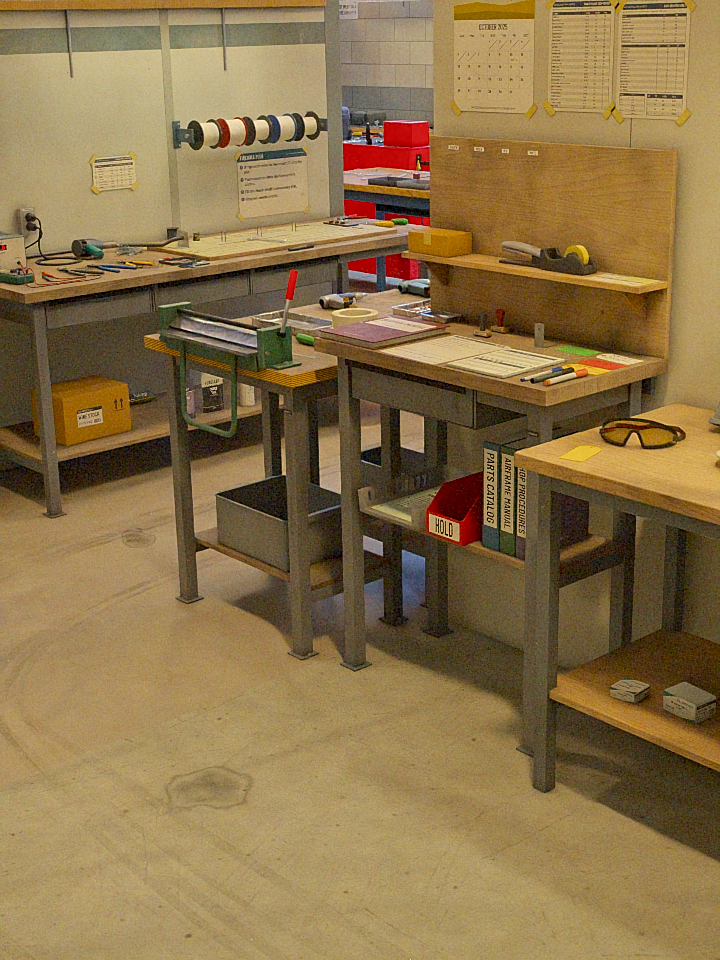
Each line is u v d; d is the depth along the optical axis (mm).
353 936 3008
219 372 4334
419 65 12932
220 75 6513
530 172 3838
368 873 3227
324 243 6279
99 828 3432
